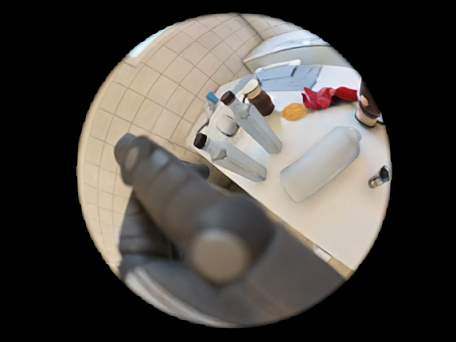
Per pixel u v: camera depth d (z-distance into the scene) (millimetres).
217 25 543
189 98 868
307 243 751
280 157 321
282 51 573
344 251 127
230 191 1587
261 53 700
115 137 596
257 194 335
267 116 406
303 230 214
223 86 888
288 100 357
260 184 339
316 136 258
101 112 417
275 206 285
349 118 191
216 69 856
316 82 281
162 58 534
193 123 1002
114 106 486
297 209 243
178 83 742
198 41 595
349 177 174
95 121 402
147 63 484
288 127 329
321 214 199
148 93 634
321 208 204
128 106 573
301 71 341
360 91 102
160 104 742
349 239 131
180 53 593
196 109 956
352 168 173
